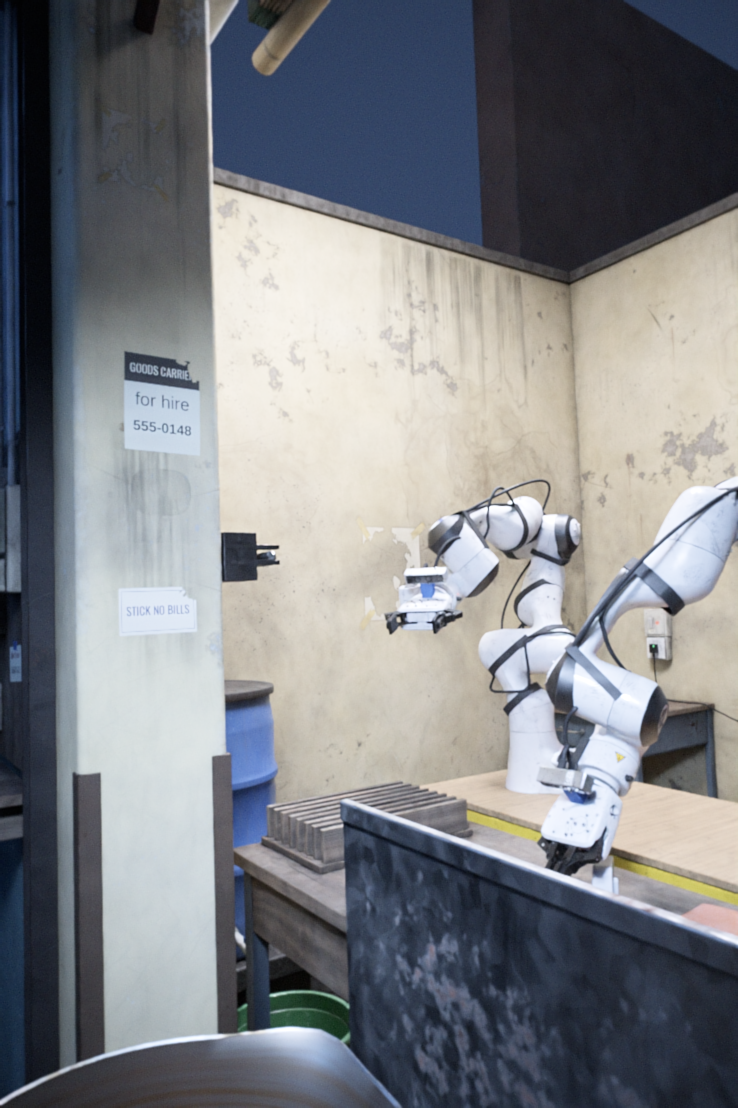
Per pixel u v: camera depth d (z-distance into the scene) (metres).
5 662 1.557
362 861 0.469
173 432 1.238
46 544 1.256
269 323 2.828
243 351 2.763
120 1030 1.134
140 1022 1.151
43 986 1.210
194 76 1.301
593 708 1.212
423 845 0.417
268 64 1.326
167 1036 1.171
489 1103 0.377
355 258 3.059
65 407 1.206
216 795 1.235
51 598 1.255
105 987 1.127
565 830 1.193
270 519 2.777
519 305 3.546
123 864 1.152
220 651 1.260
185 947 1.195
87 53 1.204
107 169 1.209
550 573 2.059
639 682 1.203
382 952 0.451
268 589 2.755
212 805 1.234
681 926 0.290
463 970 0.393
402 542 3.092
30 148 1.283
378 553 3.025
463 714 3.205
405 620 1.649
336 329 2.987
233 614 2.675
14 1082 1.522
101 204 1.200
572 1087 0.335
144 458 1.211
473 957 0.387
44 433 1.266
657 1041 0.300
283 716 2.754
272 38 1.282
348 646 2.921
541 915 0.350
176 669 1.216
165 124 1.267
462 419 3.310
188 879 1.205
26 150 1.280
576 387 3.703
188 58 1.297
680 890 1.278
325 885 1.355
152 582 1.205
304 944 1.370
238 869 2.050
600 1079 0.323
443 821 1.575
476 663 3.262
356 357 3.030
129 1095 0.314
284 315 2.865
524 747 1.911
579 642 1.254
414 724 3.065
